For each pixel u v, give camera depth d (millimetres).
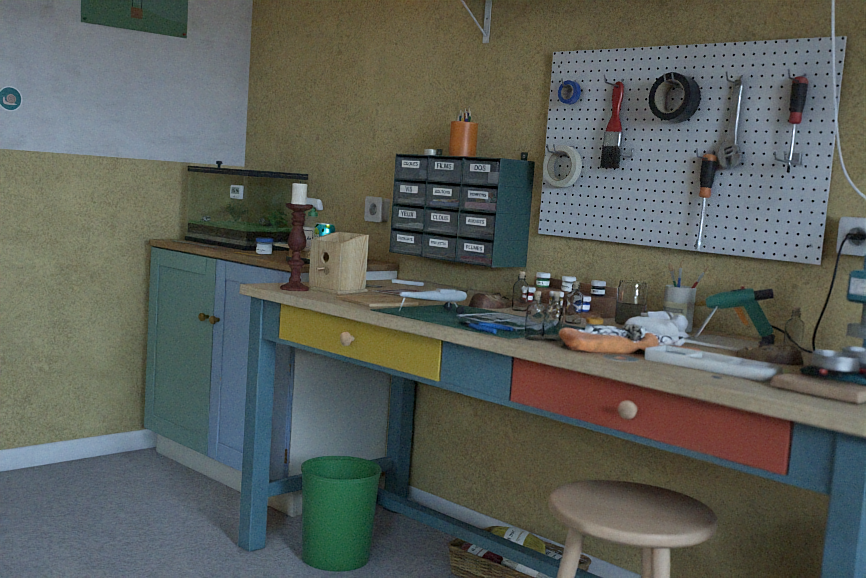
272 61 3594
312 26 3423
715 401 1645
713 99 2323
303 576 2540
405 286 2859
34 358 3246
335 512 2554
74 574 2452
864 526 1507
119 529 2772
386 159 3172
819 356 1653
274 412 2949
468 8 2779
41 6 3115
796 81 2138
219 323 3136
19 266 3171
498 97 2828
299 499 2985
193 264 3236
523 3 2753
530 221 2757
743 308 2309
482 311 2391
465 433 2957
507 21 2796
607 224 2545
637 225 2481
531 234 2755
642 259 2501
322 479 2543
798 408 1544
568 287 2539
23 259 3177
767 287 2265
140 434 3553
